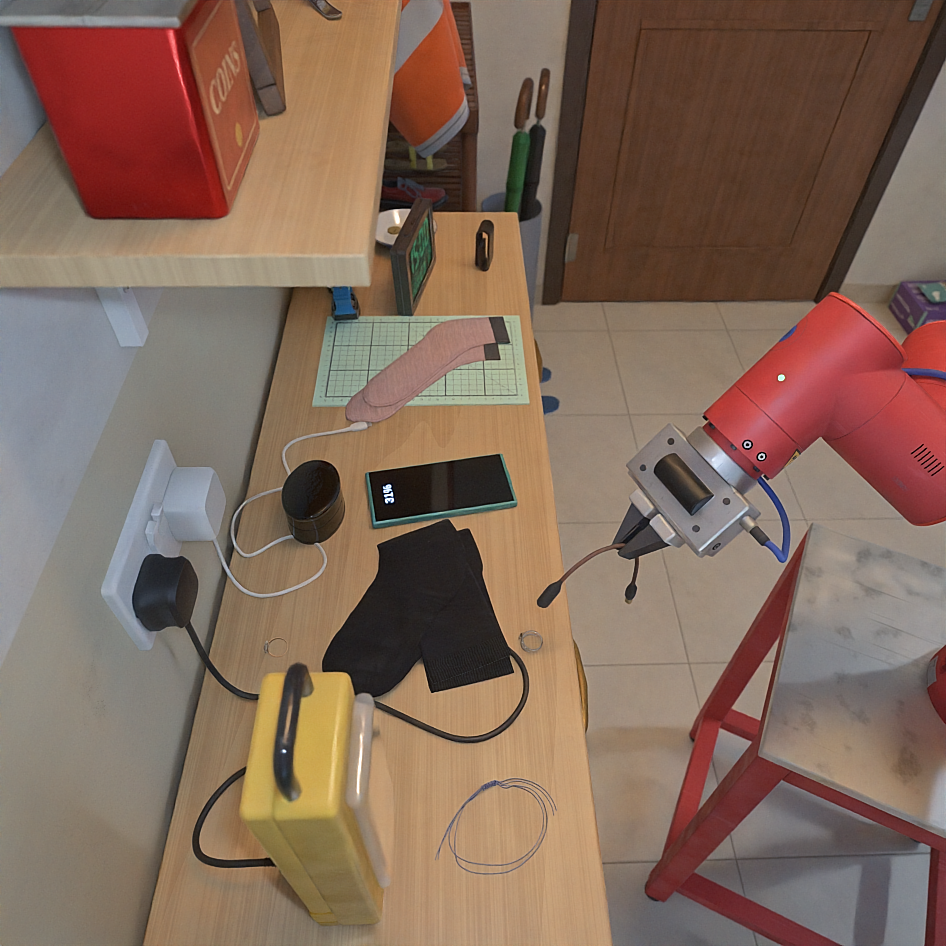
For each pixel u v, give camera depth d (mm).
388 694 661
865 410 559
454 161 1745
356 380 936
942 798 775
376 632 696
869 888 1351
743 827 1417
